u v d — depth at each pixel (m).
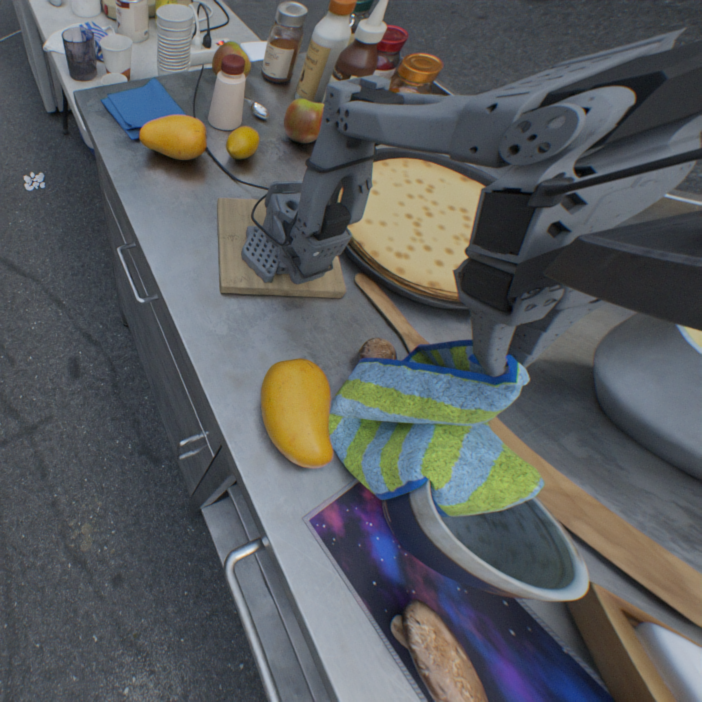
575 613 0.365
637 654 0.337
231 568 0.403
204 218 0.598
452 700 0.310
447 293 0.519
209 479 0.709
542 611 0.369
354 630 0.346
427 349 0.410
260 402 0.449
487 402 0.296
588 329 0.518
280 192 0.508
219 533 0.955
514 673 0.349
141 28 1.124
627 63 0.218
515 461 0.332
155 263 0.549
